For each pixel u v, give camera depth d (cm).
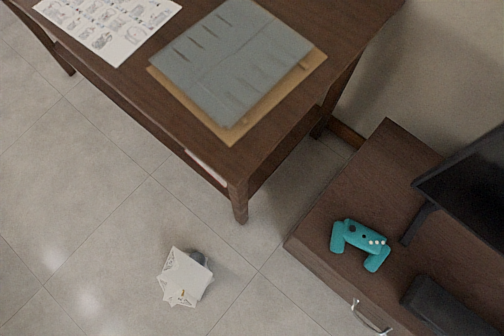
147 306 116.7
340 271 77.6
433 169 67.3
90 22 67.0
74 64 127.5
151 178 132.8
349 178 85.4
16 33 157.9
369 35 66.3
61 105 143.8
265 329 114.6
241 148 57.7
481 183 58.6
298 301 117.8
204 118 59.3
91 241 124.1
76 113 142.5
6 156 135.5
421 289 70.8
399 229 81.0
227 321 115.4
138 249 123.4
